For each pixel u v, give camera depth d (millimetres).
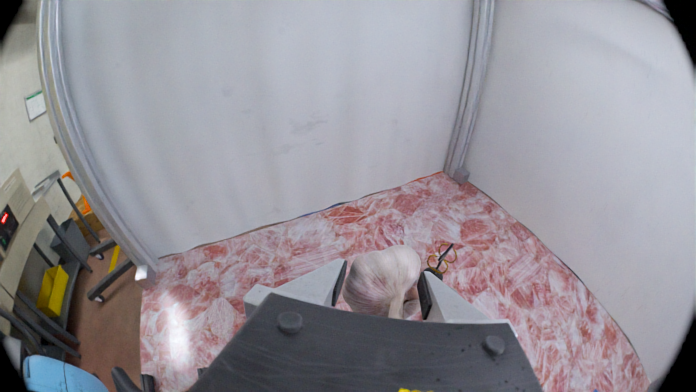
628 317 150
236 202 436
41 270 595
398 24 354
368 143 498
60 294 601
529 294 330
